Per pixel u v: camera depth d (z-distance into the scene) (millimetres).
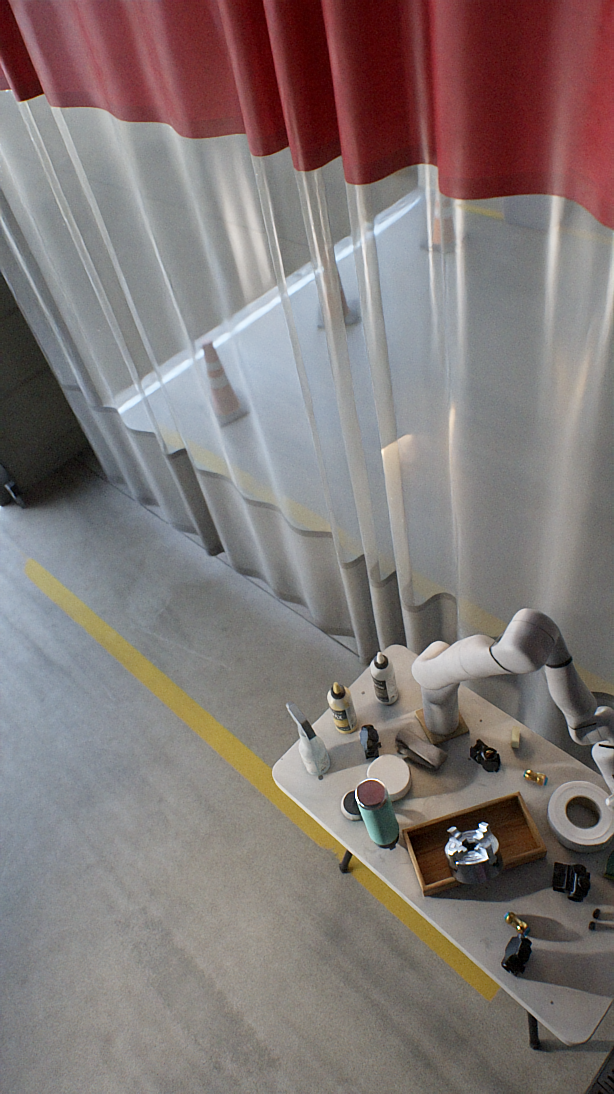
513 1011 2214
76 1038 2371
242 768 2872
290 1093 2180
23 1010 2451
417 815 1895
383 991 2306
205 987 2401
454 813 1829
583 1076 2087
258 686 3099
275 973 2391
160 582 3572
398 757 1952
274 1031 2288
